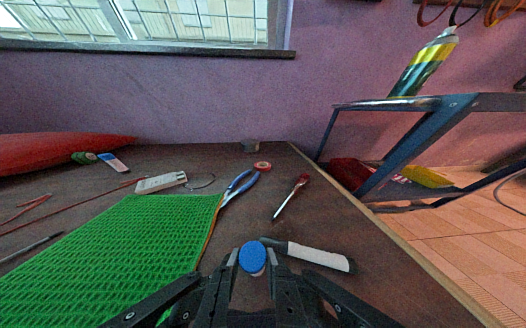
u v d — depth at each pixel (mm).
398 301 119
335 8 386
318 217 212
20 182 317
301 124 667
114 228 188
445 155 974
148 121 584
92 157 432
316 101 586
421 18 392
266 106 582
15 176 346
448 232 588
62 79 450
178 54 421
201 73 473
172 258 150
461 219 657
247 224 199
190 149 575
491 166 1090
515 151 1018
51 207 235
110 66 436
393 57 490
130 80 469
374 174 389
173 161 442
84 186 300
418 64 283
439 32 448
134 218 205
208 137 674
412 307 116
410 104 252
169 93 510
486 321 107
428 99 242
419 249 517
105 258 150
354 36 436
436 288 128
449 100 233
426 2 368
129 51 400
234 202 247
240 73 483
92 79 457
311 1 373
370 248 165
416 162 1007
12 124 542
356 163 650
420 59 279
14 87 454
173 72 463
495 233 582
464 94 216
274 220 206
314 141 758
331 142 776
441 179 573
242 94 537
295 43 436
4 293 122
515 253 502
